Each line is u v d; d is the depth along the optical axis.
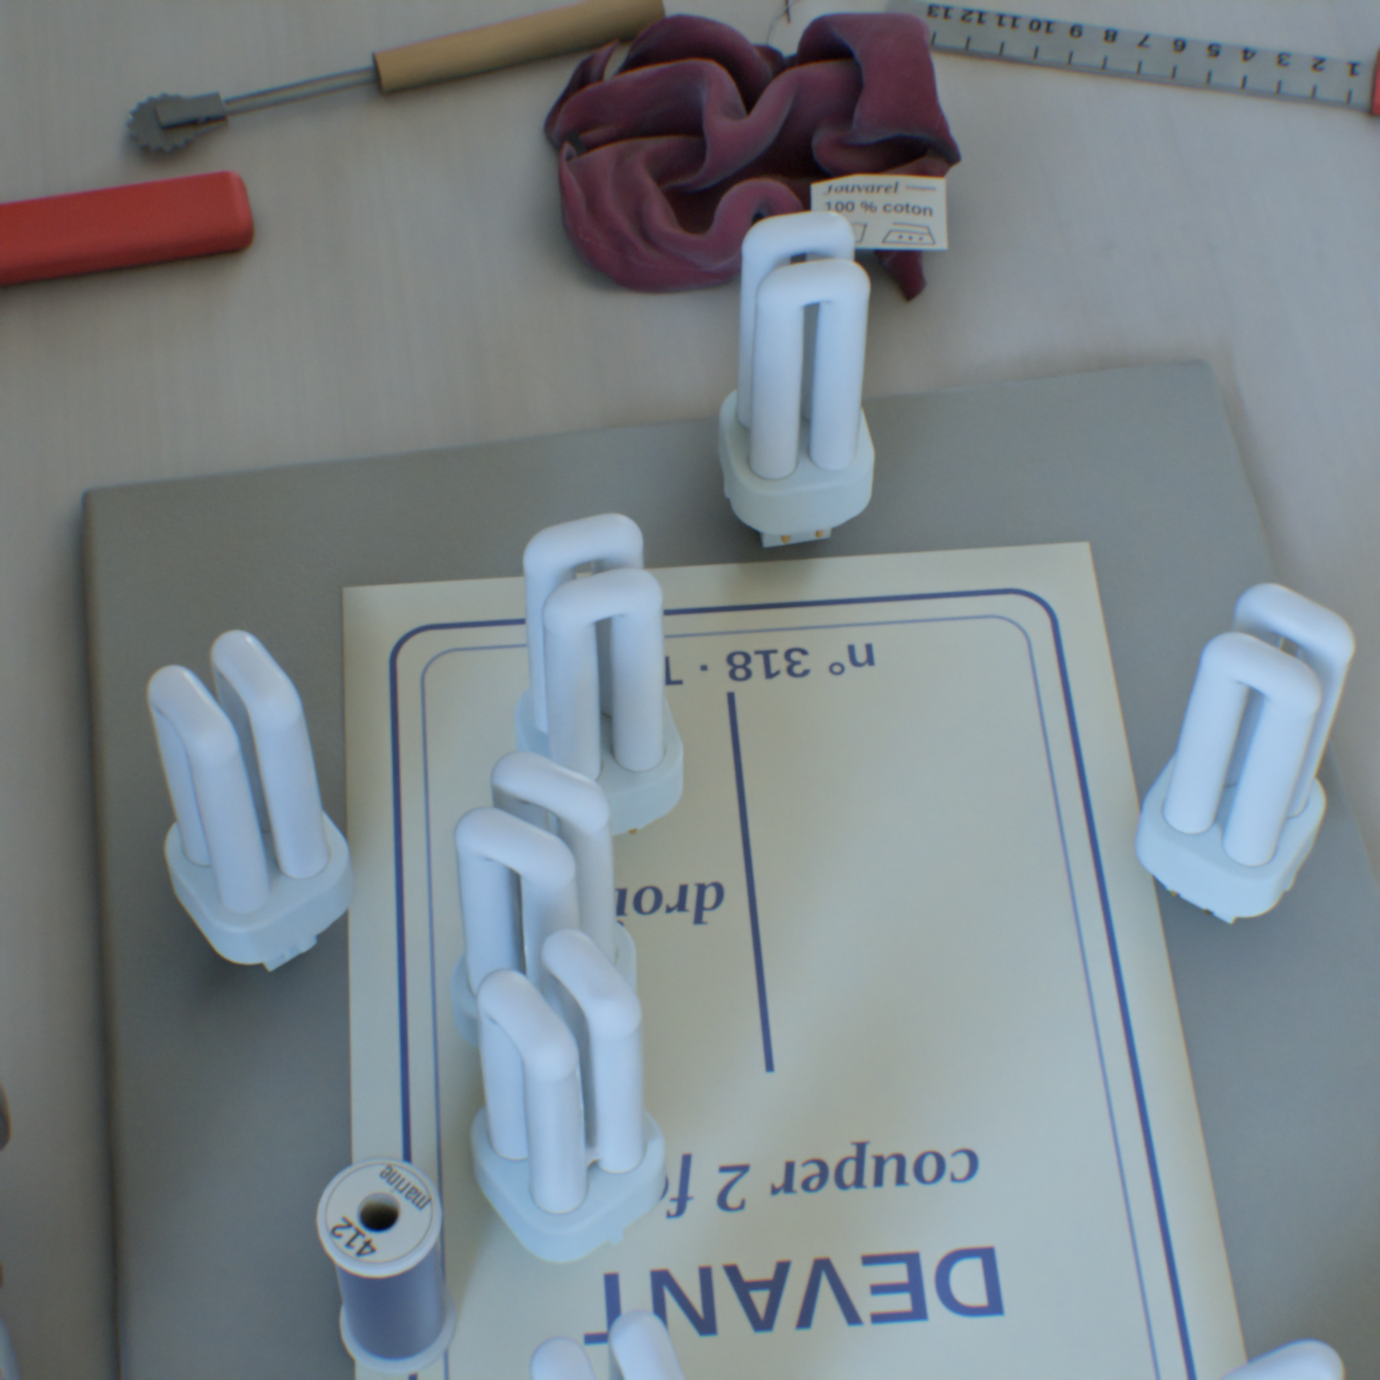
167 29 0.900
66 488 0.805
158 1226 0.675
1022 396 0.807
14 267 0.832
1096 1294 0.666
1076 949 0.714
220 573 0.775
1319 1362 0.548
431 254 0.851
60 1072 0.709
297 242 0.853
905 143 0.855
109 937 0.716
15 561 0.791
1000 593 0.771
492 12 0.904
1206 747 0.659
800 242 0.701
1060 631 0.764
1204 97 0.885
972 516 0.785
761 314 0.698
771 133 0.843
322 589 0.772
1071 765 0.742
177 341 0.833
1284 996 0.707
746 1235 0.673
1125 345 0.833
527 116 0.881
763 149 0.847
